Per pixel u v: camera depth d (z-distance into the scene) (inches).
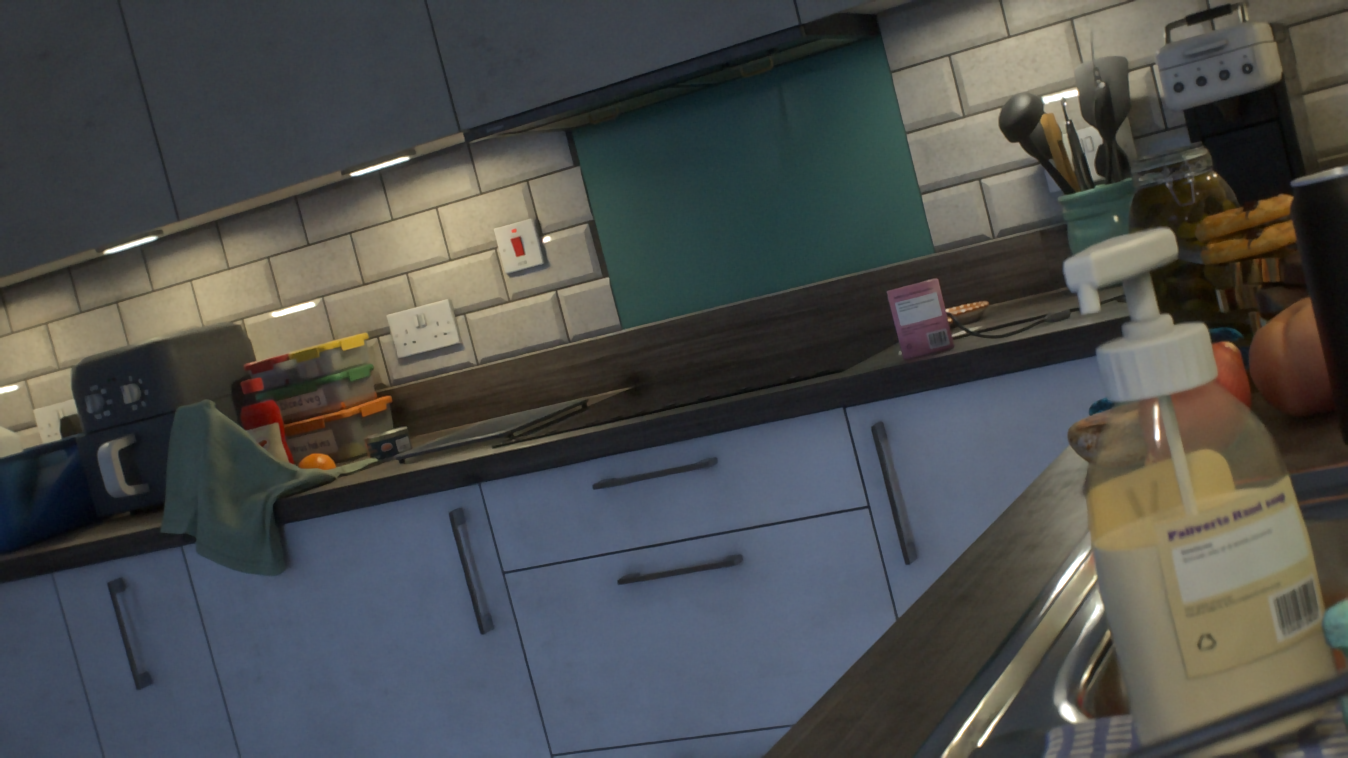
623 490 101.51
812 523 96.92
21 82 125.99
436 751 110.09
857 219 117.51
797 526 97.32
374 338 135.35
